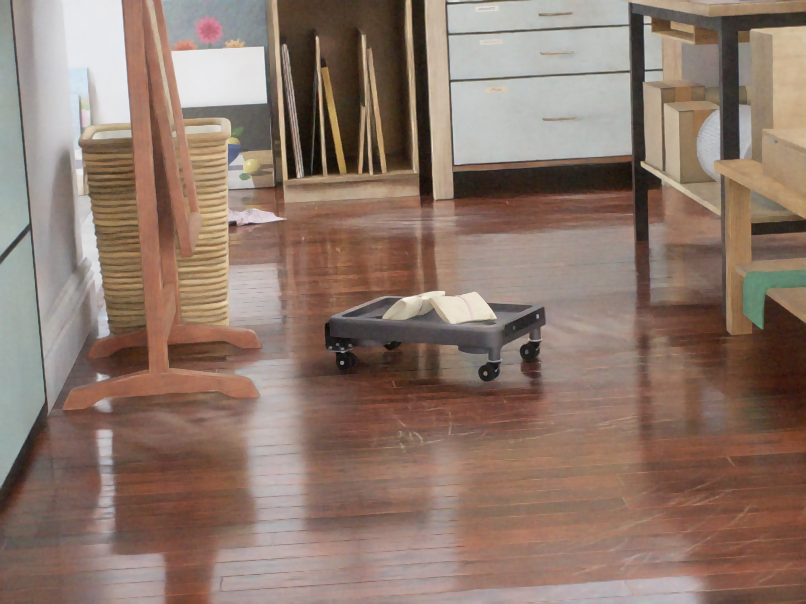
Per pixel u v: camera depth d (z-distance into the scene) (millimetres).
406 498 3220
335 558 2927
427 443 3559
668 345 4282
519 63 6683
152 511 3216
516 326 4045
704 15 4398
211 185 4485
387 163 7201
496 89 6695
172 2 7344
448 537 3001
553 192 6829
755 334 4350
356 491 3274
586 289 4985
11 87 3663
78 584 2865
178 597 2787
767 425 3569
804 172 3717
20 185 3705
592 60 6698
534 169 7501
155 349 3941
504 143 6735
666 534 2964
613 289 4967
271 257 5728
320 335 4572
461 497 3210
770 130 4032
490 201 6680
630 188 6836
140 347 4535
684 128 5086
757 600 2660
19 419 3516
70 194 4699
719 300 4757
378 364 4233
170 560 2956
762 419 3613
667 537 2950
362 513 3148
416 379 4073
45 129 4300
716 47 7535
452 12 6634
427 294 4181
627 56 6704
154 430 3752
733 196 4296
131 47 3818
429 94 6735
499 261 5470
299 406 3888
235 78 7347
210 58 7340
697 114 5079
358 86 7436
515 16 6651
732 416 3648
